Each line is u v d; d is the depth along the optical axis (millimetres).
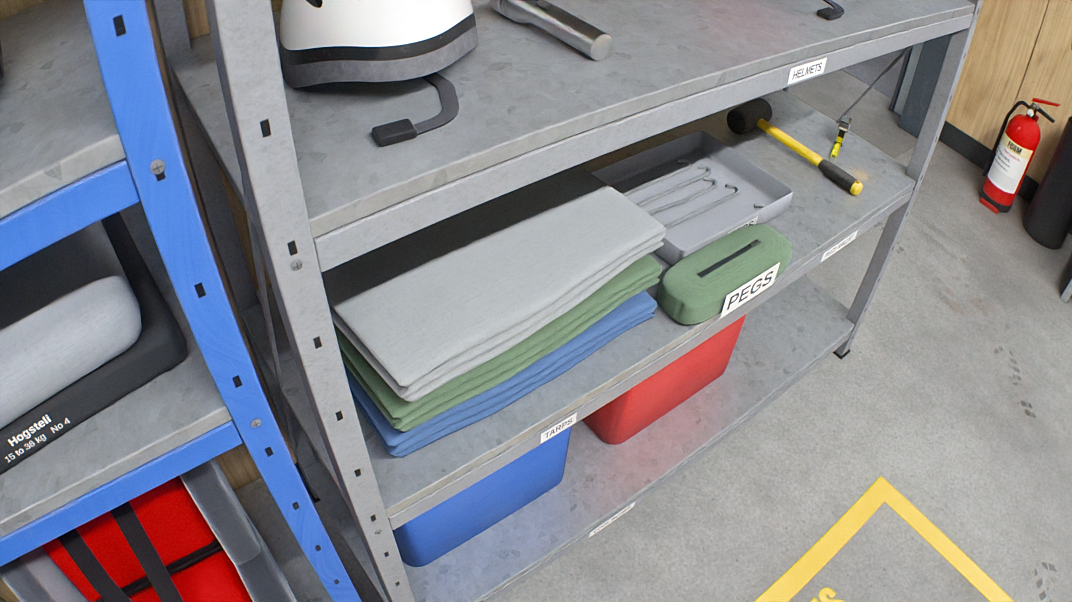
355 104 601
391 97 611
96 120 361
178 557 977
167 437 505
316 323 539
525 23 742
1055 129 2111
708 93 685
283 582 951
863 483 1446
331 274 797
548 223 887
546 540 1222
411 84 629
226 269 928
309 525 693
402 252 824
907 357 1725
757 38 754
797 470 1475
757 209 1210
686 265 1026
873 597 1243
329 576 780
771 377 1511
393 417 748
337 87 625
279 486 625
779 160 1339
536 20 704
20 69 433
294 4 576
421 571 1164
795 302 1686
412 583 1146
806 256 1133
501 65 661
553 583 1281
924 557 1301
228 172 527
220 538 916
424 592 1136
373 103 603
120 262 576
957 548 1308
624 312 953
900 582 1263
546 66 663
